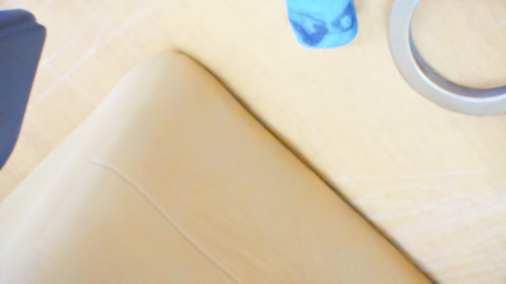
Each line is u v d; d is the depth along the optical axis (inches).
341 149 9.94
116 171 8.09
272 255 8.98
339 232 9.78
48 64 10.38
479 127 9.30
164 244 8.08
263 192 9.35
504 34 8.61
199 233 8.47
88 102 10.54
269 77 9.66
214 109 9.39
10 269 7.11
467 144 9.46
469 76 8.99
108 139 8.35
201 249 8.38
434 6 8.66
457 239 10.22
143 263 7.80
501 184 9.63
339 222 9.86
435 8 8.67
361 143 9.82
